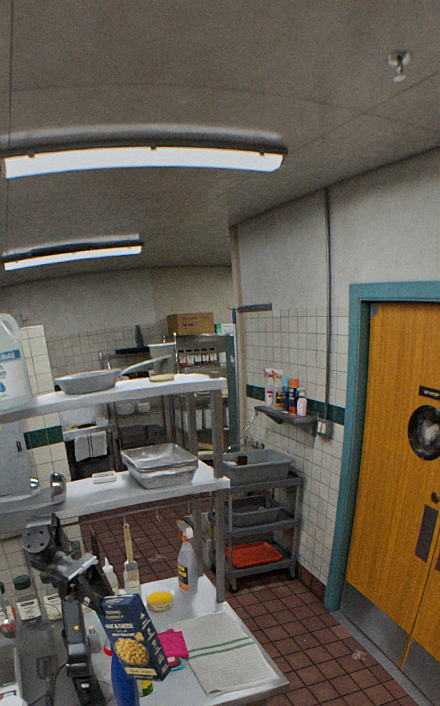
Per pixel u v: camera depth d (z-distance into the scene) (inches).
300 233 75.54
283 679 52.86
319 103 31.87
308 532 122.15
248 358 120.85
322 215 66.75
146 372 197.96
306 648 110.77
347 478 96.45
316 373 93.68
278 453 117.50
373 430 85.08
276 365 108.45
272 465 111.69
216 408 48.47
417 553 84.20
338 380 87.19
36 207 68.02
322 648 109.97
